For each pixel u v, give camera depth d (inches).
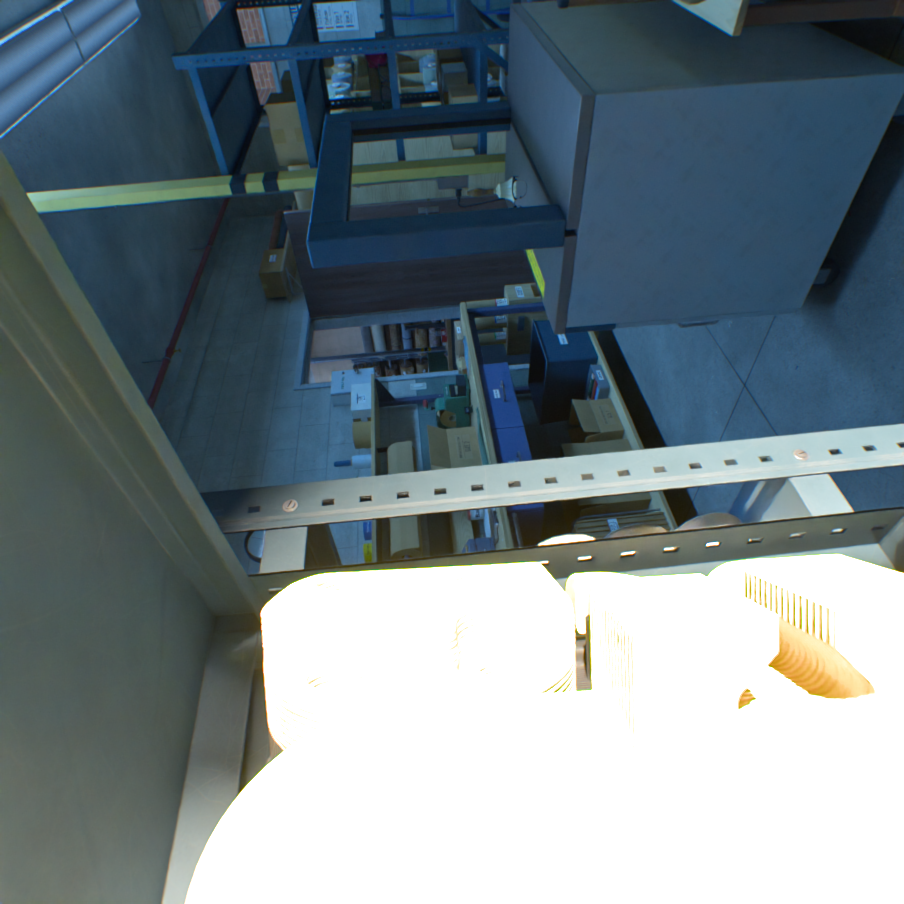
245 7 100.22
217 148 84.14
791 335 71.02
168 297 169.43
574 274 56.56
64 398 8.17
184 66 76.29
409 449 132.90
